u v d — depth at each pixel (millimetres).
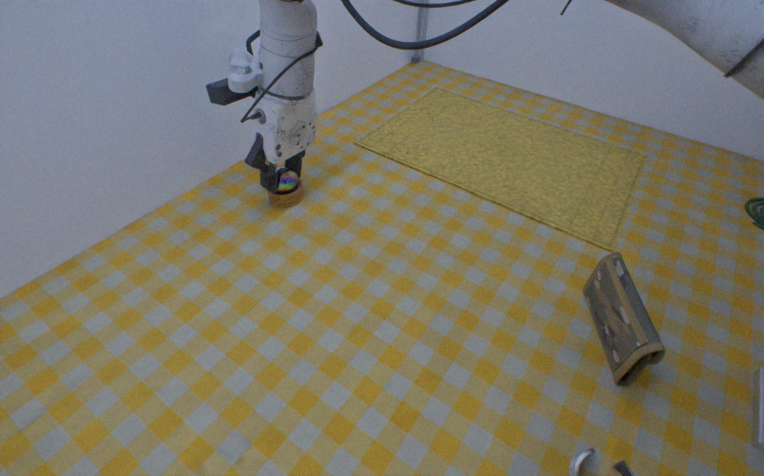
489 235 665
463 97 1006
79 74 509
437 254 631
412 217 689
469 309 559
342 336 522
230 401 458
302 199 713
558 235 671
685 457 433
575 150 851
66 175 546
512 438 440
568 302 574
